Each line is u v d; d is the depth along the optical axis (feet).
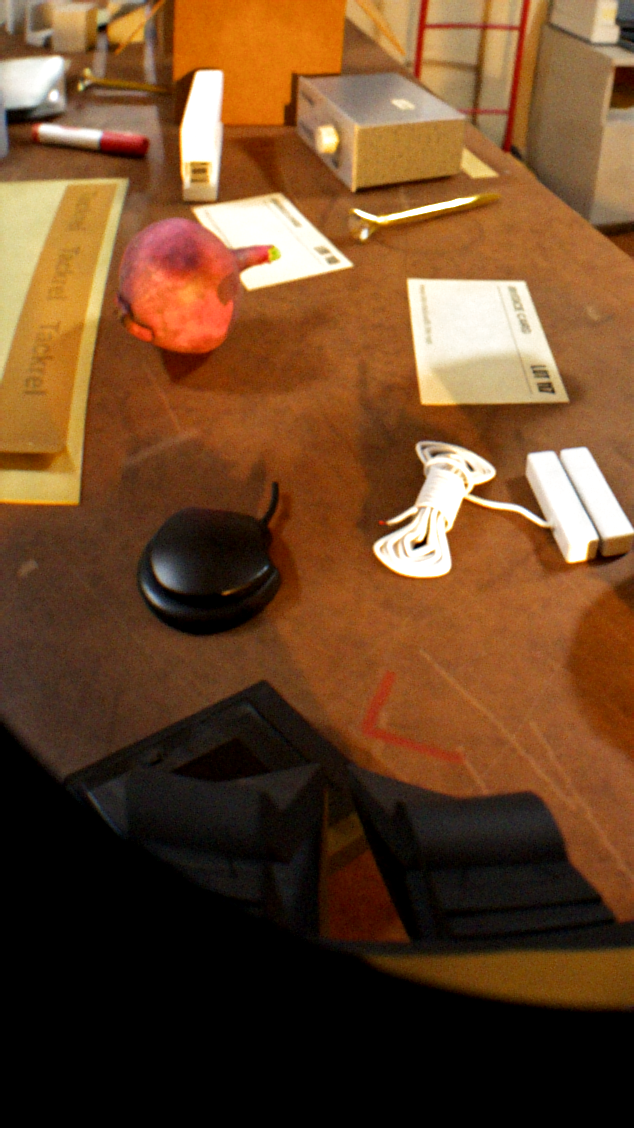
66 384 0.973
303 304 1.404
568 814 0.571
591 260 1.807
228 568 0.730
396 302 1.484
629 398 1.328
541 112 9.102
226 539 0.768
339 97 2.043
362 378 1.235
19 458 0.787
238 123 2.220
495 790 0.586
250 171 1.925
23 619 0.554
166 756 0.422
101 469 0.852
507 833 0.226
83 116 2.055
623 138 8.199
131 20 2.918
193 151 1.649
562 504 0.998
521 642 0.798
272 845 0.195
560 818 0.564
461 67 8.744
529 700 0.716
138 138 1.843
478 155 2.327
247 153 2.034
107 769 0.375
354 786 0.356
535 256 1.778
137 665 0.585
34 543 0.672
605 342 1.488
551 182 9.001
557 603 0.870
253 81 2.195
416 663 0.733
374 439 1.099
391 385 1.236
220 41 2.103
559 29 8.697
